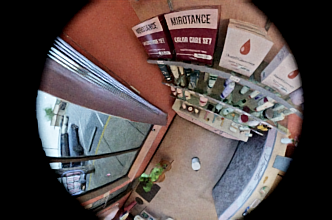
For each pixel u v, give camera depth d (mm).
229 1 89
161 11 237
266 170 304
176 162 1527
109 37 261
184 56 302
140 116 625
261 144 616
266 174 284
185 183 1279
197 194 1089
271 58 158
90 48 214
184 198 1118
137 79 579
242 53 155
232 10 116
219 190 821
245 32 98
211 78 420
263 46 91
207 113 959
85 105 235
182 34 203
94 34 190
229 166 1060
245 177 558
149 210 1105
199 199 1016
